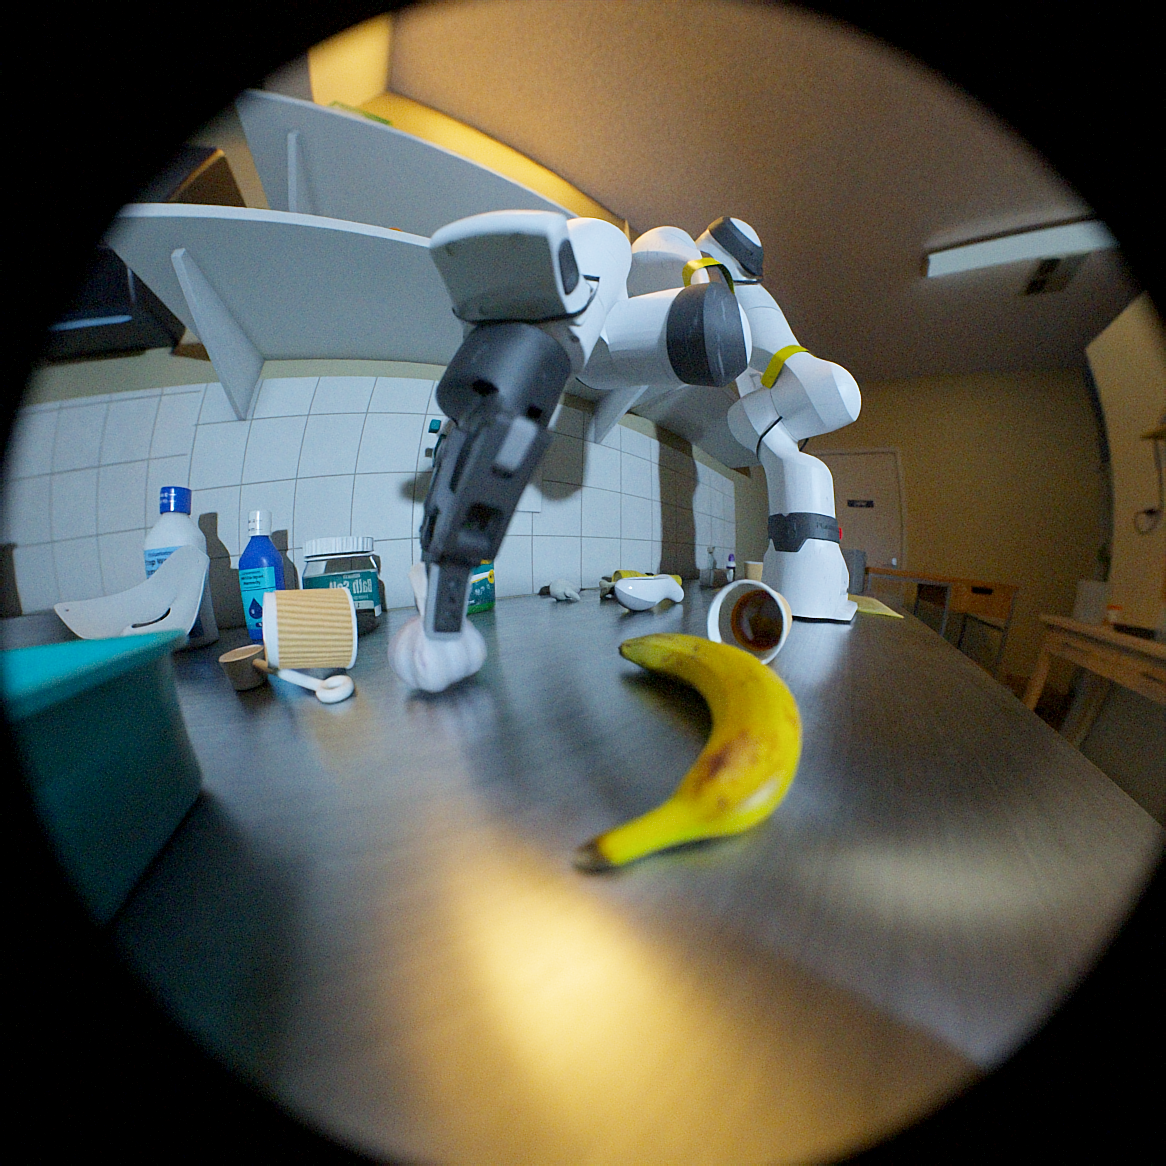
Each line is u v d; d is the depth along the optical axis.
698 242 0.144
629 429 0.566
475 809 0.054
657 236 0.117
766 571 0.353
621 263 0.087
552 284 0.059
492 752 0.083
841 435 1.381
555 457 0.458
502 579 0.428
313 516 0.200
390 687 0.114
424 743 0.078
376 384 0.213
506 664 0.170
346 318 0.098
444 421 0.245
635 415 0.578
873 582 1.391
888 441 1.045
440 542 0.084
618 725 0.108
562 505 0.484
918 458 0.868
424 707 0.104
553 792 0.067
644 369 0.164
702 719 0.109
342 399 0.183
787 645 0.194
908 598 1.126
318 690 0.077
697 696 0.131
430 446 0.308
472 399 0.096
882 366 0.758
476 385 0.088
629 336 0.137
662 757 0.086
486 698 0.124
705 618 0.303
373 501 0.266
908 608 1.127
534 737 0.097
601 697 0.134
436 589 0.104
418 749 0.074
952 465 0.638
